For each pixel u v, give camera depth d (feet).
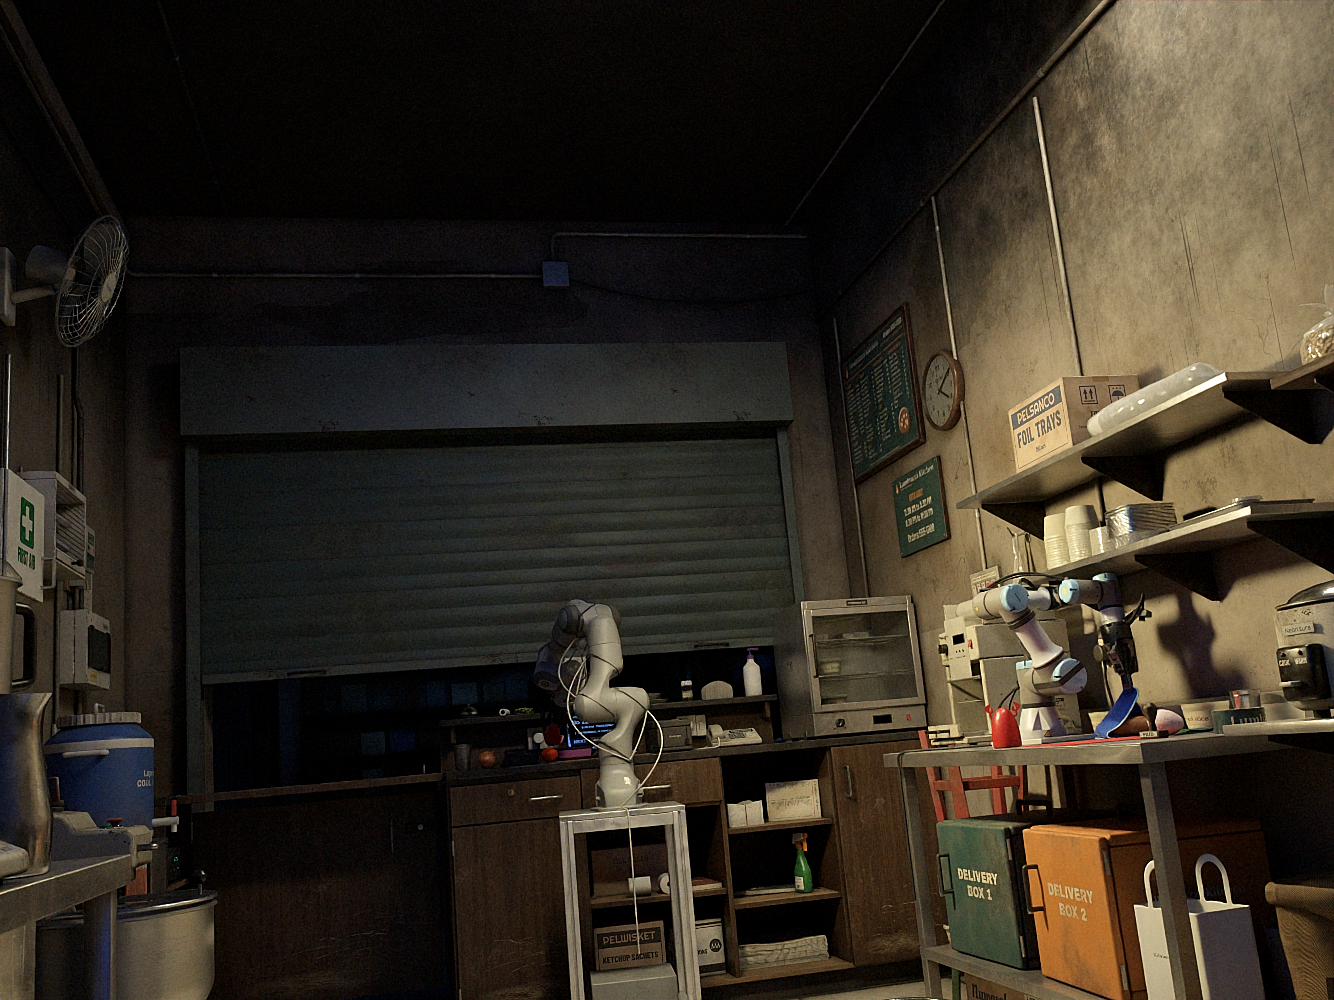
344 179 16.756
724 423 17.937
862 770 15.244
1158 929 8.352
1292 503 8.786
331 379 16.737
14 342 11.780
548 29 13.737
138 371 16.812
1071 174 12.062
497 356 17.319
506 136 15.991
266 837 15.145
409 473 17.211
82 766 11.219
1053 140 12.357
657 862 15.248
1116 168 11.325
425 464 17.268
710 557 17.805
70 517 12.721
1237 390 8.968
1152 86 10.753
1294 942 7.164
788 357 18.983
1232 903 8.270
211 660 15.997
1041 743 10.192
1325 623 7.150
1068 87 12.052
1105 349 11.615
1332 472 8.884
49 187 13.270
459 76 14.512
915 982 14.870
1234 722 8.236
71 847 7.913
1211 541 9.671
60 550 11.755
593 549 17.449
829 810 15.256
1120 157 11.257
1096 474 11.650
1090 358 11.868
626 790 12.512
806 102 15.802
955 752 10.559
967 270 14.260
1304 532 8.824
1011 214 13.236
